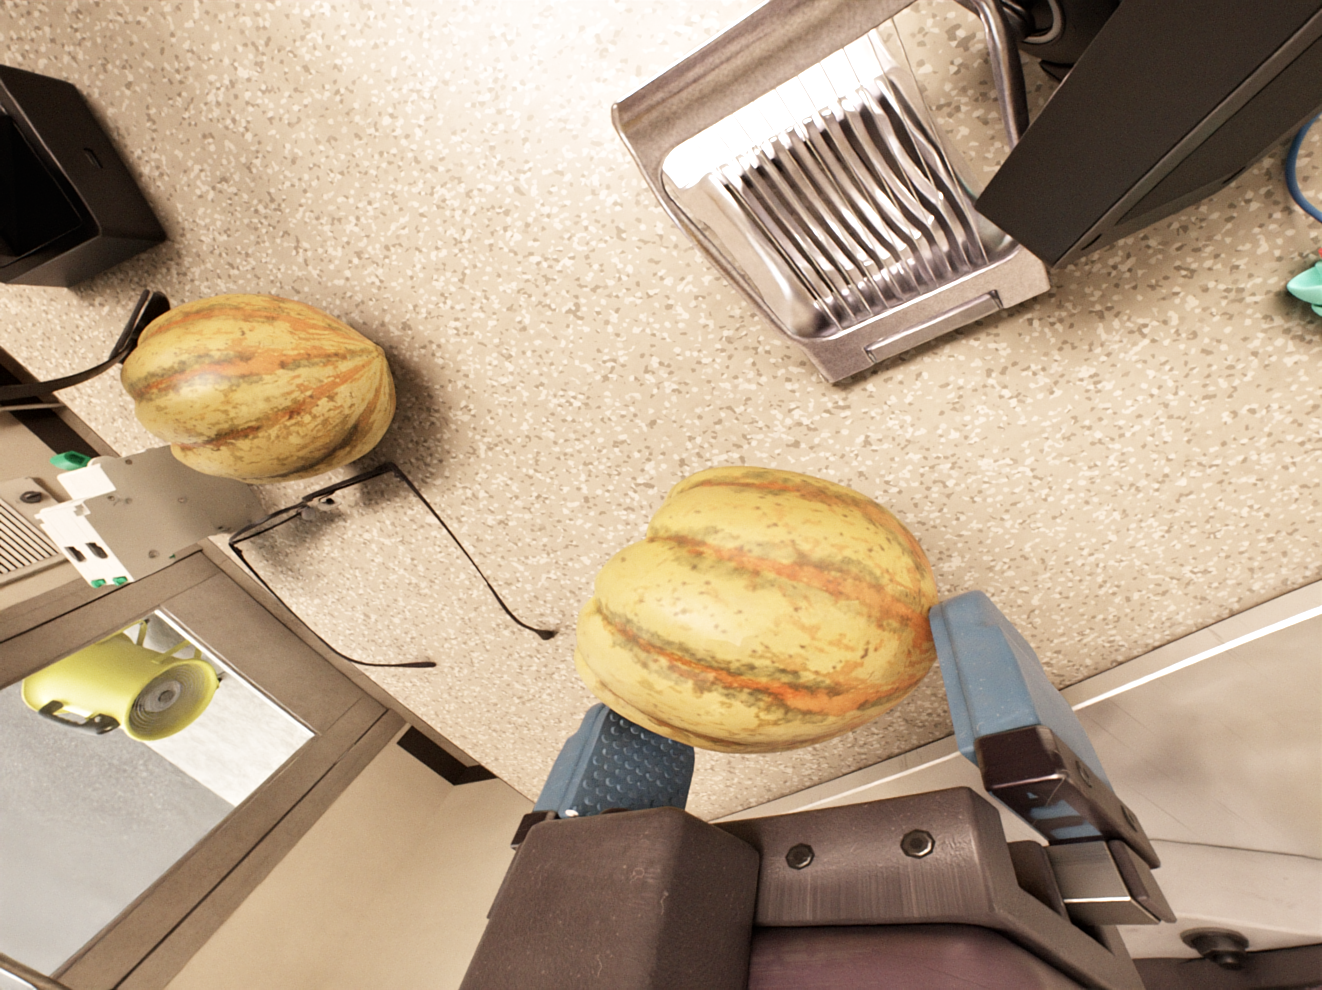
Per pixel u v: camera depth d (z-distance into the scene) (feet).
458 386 0.868
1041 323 0.662
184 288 0.884
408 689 1.249
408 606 1.117
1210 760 0.843
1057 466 0.739
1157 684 0.797
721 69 0.402
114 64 0.732
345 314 0.848
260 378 0.639
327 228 0.788
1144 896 0.238
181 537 0.920
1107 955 0.248
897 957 0.202
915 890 0.222
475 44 0.637
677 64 0.382
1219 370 0.639
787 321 0.698
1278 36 0.269
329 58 0.675
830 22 0.379
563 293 0.770
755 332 0.744
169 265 0.869
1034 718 0.279
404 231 0.769
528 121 0.670
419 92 0.676
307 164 0.748
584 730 0.523
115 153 0.789
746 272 0.710
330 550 1.091
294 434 0.687
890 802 0.266
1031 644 0.876
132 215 0.798
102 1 0.696
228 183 0.783
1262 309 0.600
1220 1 0.277
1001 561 0.821
